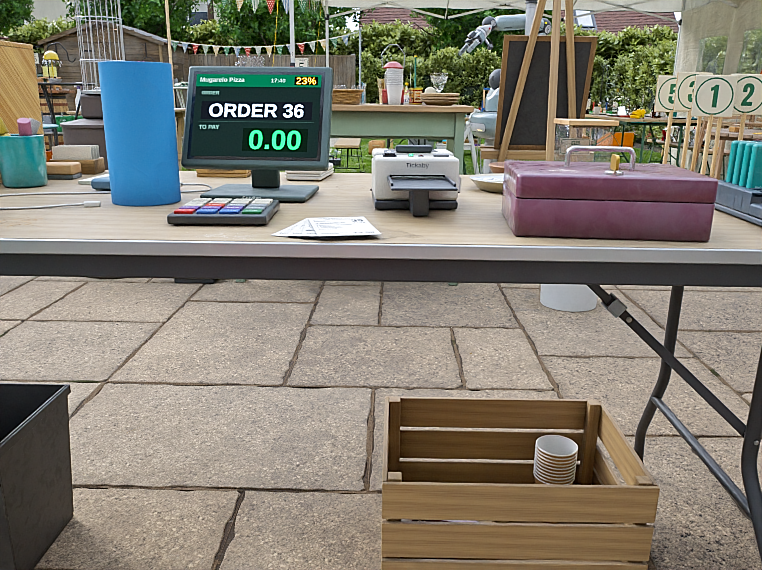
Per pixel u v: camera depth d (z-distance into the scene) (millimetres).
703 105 1171
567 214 833
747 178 1025
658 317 2886
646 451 1787
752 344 2581
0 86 1277
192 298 3071
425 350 2483
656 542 1420
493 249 803
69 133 3215
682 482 1643
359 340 2575
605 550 1206
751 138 3747
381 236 841
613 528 1192
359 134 3134
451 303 3048
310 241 808
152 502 1537
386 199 1027
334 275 824
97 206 1035
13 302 2983
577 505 1180
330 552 1378
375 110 3056
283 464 1704
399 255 806
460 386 2188
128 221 920
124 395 2081
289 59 14964
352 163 9185
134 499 1547
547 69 3224
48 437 1338
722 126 4725
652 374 2288
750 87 1178
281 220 940
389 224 920
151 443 1797
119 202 1047
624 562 1221
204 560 1349
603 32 20886
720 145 4737
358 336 2617
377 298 3108
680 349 2519
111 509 1508
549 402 1506
